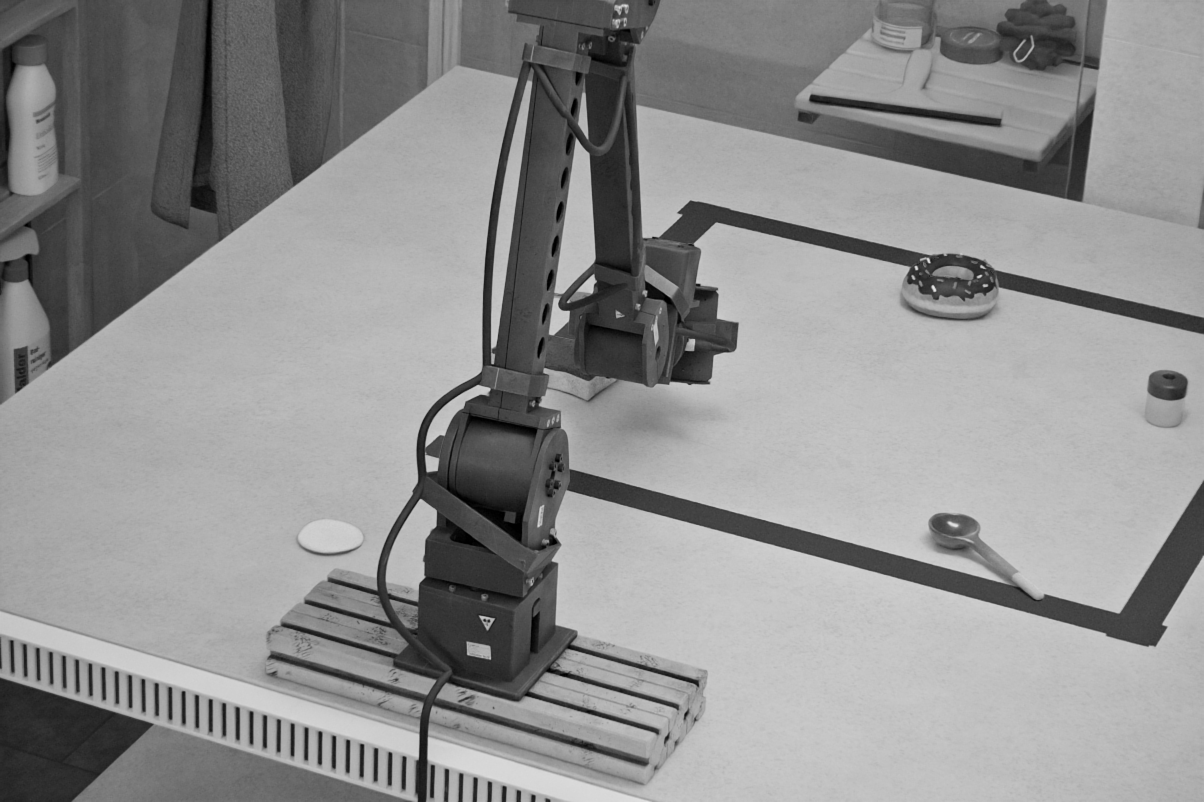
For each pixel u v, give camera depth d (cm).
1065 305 354.9
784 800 274.1
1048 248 366.8
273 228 361.8
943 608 301.1
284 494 312.9
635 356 302.5
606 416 329.0
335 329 342.2
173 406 326.5
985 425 331.2
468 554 276.4
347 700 283.7
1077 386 339.2
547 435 275.9
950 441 328.0
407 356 337.9
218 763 361.8
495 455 275.6
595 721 275.3
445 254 358.4
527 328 274.9
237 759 362.7
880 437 328.0
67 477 313.7
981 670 292.5
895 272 359.8
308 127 421.7
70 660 288.9
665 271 308.8
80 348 336.0
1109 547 311.8
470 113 390.8
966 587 304.4
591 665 282.7
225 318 343.1
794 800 274.2
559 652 283.3
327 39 415.9
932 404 334.4
